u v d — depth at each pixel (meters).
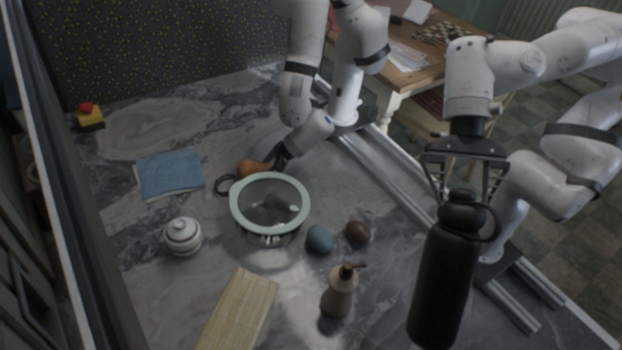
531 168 0.798
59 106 1.113
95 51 1.202
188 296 0.881
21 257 1.330
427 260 0.622
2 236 1.209
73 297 0.260
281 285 0.925
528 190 0.799
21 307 1.076
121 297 0.612
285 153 1.077
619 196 2.408
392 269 0.988
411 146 2.538
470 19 3.392
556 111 3.047
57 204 0.312
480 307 0.936
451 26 2.130
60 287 1.617
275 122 1.361
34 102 0.400
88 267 0.281
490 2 3.364
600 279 1.940
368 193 1.167
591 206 2.316
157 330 0.819
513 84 0.614
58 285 1.621
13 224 1.339
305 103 0.938
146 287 0.885
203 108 1.375
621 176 2.554
